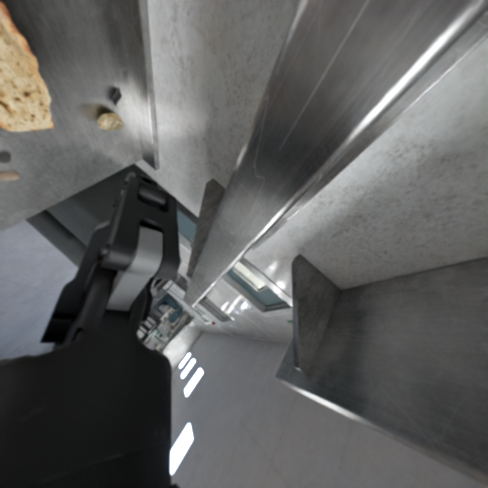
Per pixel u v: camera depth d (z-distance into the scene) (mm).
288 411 1676
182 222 1934
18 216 456
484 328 241
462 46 180
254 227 114
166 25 335
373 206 344
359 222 381
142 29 346
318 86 53
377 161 295
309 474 1199
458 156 243
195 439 2654
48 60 322
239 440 1925
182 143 516
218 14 284
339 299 526
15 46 266
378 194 326
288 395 1807
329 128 59
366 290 464
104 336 71
